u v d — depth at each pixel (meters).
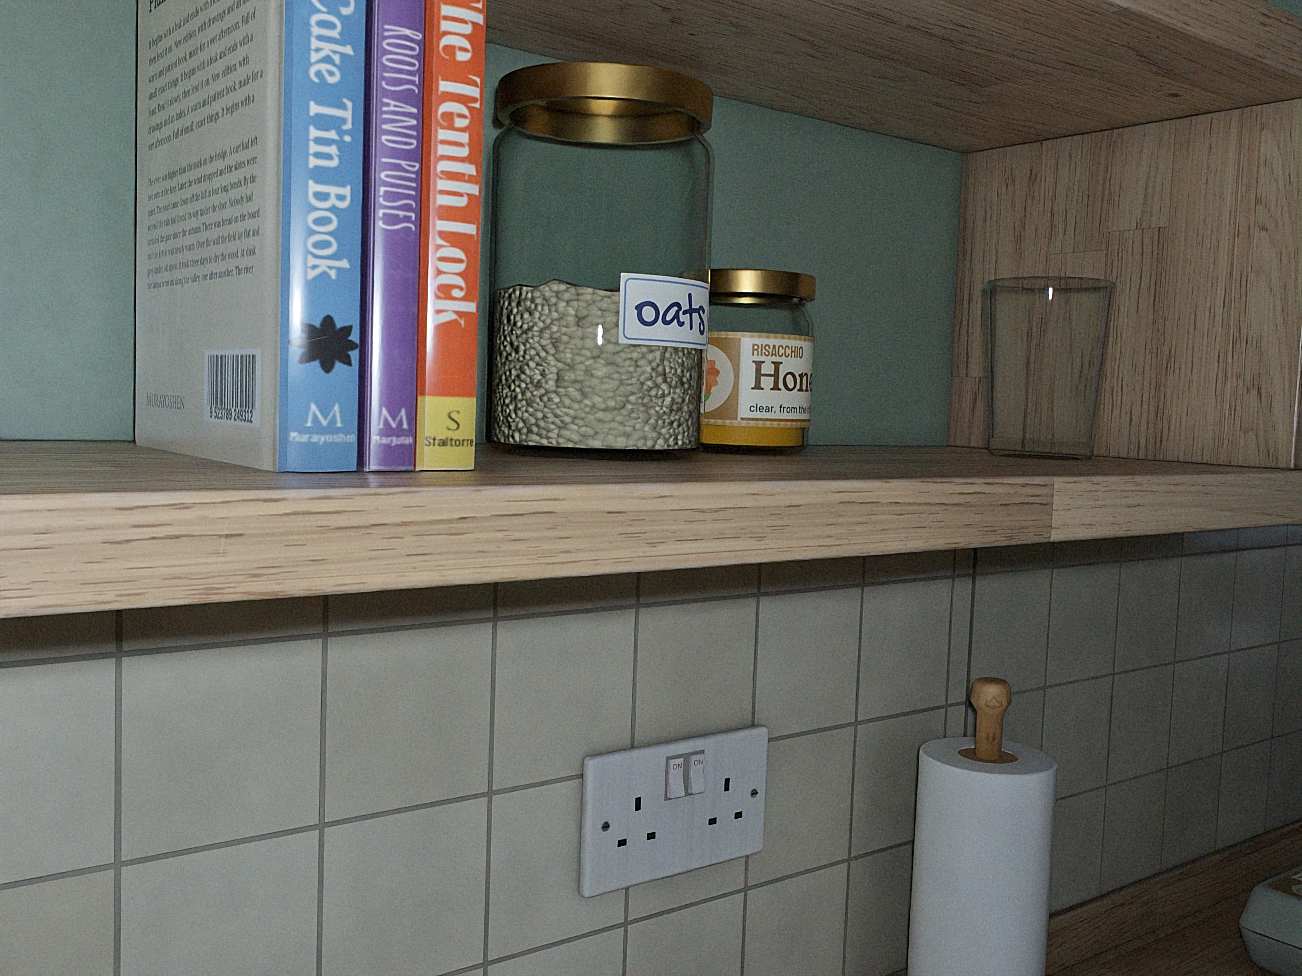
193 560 0.318
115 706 0.570
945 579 0.928
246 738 0.609
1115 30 0.585
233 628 0.601
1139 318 0.773
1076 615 1.036
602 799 0.736
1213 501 0.629
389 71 0.402
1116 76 0.665
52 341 0.528
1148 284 0.768
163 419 0.491
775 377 0.630
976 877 0.812
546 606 0.711
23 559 0.294
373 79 0.402
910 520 0.488
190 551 0.318
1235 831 1.236
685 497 0.417
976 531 0.514
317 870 0.638
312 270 0.391
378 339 0.408
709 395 0.633
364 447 0.411
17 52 0.511
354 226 0.399
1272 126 0.706
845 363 0.823
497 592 0.690
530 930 0.723
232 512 0.324
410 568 0.356
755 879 0.832
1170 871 1.159
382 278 0.406
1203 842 1.198
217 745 0.601
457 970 0.694
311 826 0.634
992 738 0.841
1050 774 0.819
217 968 0.610
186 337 0.467
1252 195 0.716
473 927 0.698
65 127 0.524
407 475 0.402
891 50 0.632
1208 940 1.127
